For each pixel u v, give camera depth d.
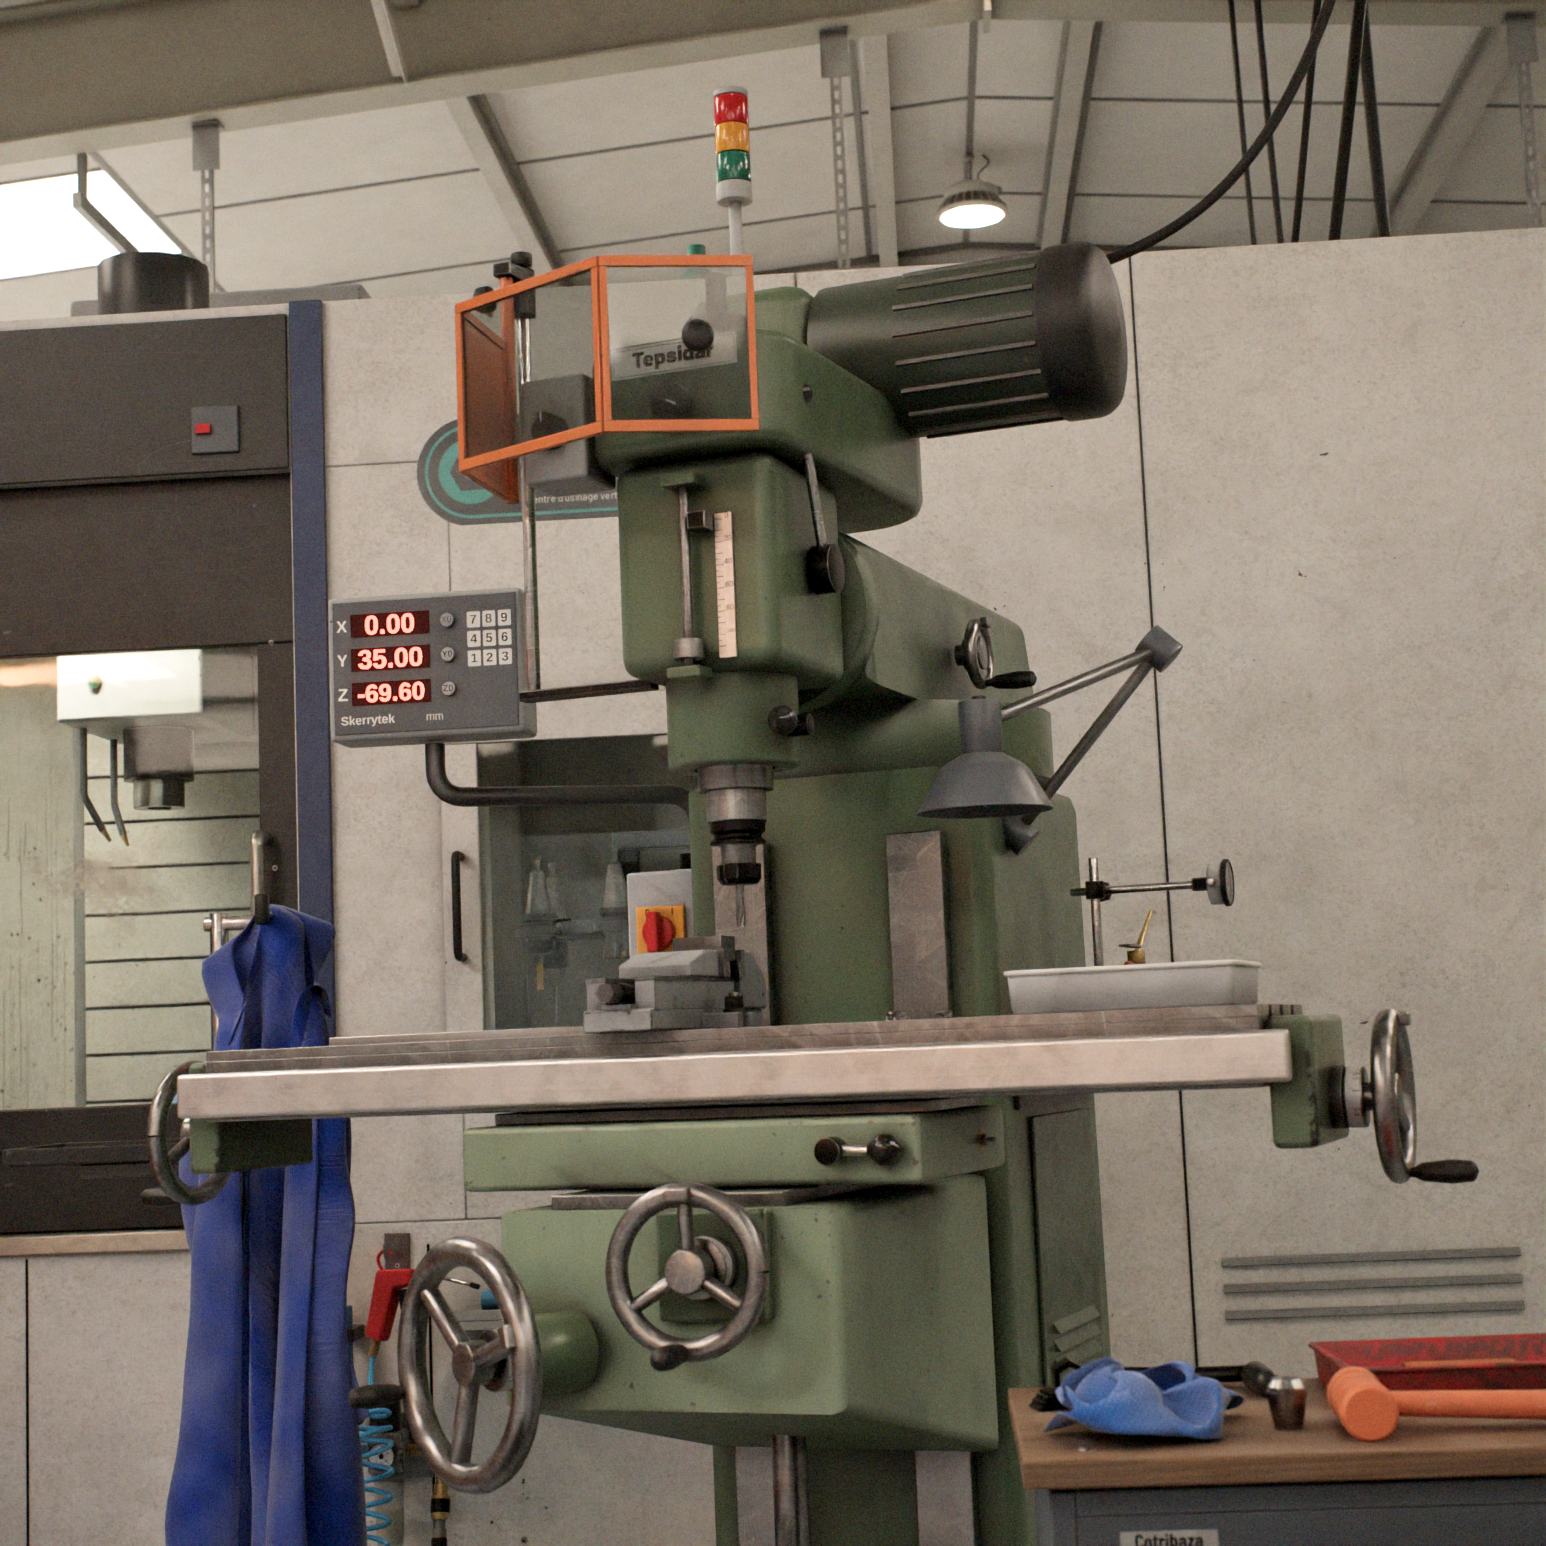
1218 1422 1.928
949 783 2.682
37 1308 3.835
